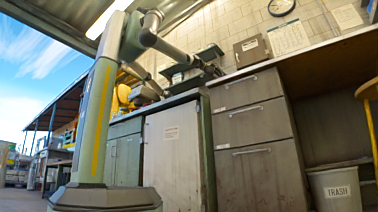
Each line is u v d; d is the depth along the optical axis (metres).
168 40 2.712
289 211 0.714
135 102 1.982
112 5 2.252
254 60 1.666
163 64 2.591
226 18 2.153
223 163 0.962
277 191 0.769
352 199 0.647
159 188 1.210
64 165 2.039
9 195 2.024
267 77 0.958
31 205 1.500
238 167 0.909
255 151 0.847
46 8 2.285
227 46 2.014
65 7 2.343
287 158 0.788
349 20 1.313
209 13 2.361
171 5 2.679
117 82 2.705
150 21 0.964
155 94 2.168
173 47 0.998
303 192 0.707
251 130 0.927
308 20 1.541
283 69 0.988
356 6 1.301
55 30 2.403
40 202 1.773
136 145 1.466
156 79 2.587
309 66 0.961
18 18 1.960
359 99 0.806
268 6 1.795
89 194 0.641
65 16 2.480
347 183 0.670
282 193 0.754
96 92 0.854
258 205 0.796
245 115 0.971
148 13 1.054
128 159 1.476
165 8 2.722
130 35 1.101
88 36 2.703
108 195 0.648
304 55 0.868
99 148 0.785
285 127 0.833
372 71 1.002
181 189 1.108
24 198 1.938
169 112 1.365
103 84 0.889
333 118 1.213
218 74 1.228
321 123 1.254
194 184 1.066
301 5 1.620
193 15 2.549
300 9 1.616
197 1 2.668
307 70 0.999
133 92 2.023
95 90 0.856
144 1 2.532
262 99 0.940
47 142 10.642
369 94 0.751
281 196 0.753
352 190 0.659
